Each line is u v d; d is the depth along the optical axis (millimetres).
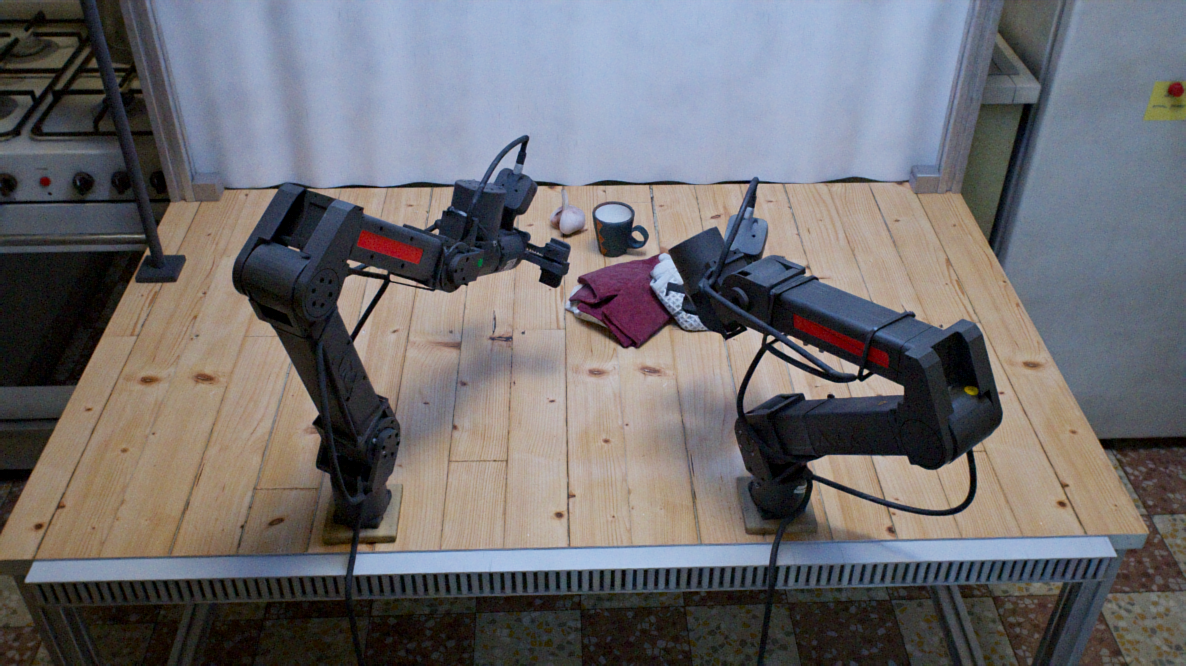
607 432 1453
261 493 1361
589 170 1938
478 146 1902
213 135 1873
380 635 2121
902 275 1742
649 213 1878
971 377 1080
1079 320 2291
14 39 2214
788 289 1157
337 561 1283
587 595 2201
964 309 1674
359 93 1839
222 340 1596
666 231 1835
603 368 1556
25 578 1312
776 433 1261
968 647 1862
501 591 1301
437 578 1284
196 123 1863
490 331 1619
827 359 1577
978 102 1836
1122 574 2257
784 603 2192
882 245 1809
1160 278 2236
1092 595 1420
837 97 1873
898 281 1729
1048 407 1501
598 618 2157
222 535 1308
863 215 1880
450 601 2186
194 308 1655
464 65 1814
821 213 1884
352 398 1191
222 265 1744
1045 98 2006
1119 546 1338
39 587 1266
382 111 1856
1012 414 1489
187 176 1860
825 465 1410
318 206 1090
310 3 1740
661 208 1891
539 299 1682
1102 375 2384
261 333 1610
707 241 1251
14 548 1289
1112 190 2105
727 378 1542
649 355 1580
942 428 1021
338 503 1287
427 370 1548
